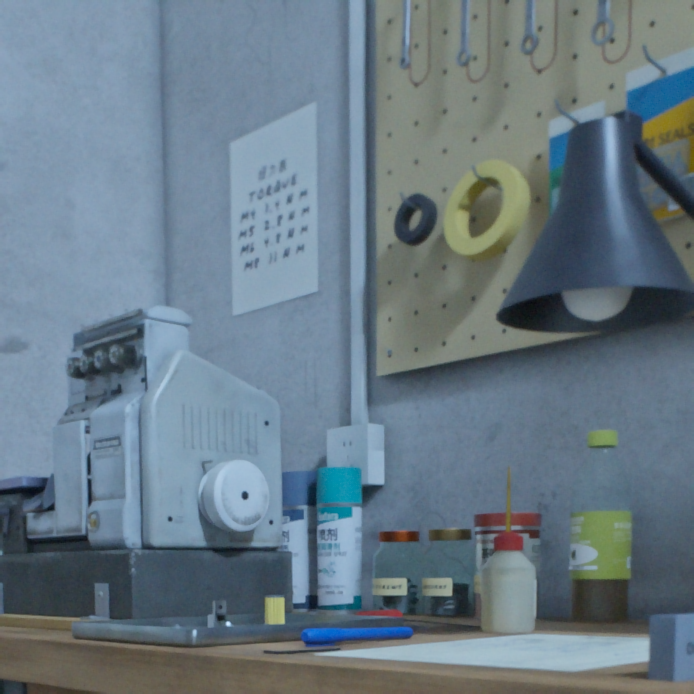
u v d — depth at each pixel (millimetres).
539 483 1373
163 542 1118
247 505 1140
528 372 1373
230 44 1758
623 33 1219
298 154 1655
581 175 770
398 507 1556
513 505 1405
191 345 1893
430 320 1458
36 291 1770
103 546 1152
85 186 1817
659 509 1252
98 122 1826
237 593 1188
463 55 1386
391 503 1566
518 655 747
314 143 1628
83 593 1167
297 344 1690
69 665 972
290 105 1663
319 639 854
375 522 1592
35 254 1764
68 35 1778
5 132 1715
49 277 1784
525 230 1335
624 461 1281
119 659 909
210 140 1813
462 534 1361
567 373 1330
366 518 1605
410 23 1447
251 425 1186
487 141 1368
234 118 1763
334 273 1618
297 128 1653
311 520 1551
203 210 1841
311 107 1627
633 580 1284
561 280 743
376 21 1491
